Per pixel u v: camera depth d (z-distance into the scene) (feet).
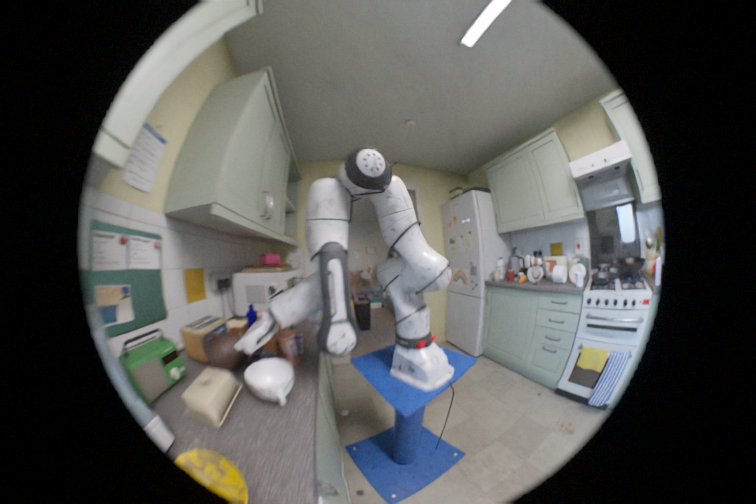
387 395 1.107
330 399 2.253
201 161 1.097
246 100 1.260
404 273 1.524
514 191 4.027
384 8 0.800
